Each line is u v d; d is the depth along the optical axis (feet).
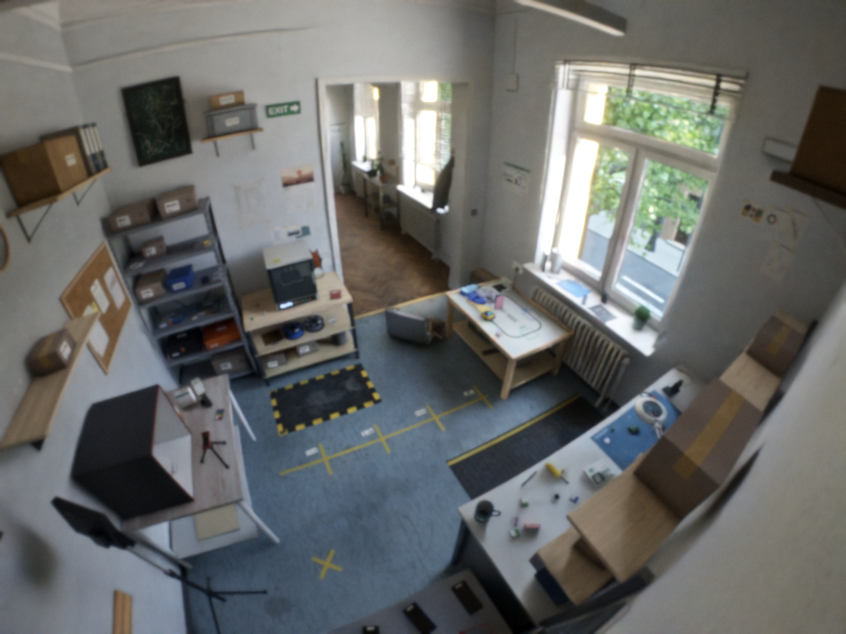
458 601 3.889
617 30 3.699
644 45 5.669
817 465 0.861
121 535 2.754
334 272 11.685
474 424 9.630
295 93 8.153
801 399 1.939
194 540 5.752
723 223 5.628
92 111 5.724
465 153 11.630
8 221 3.264
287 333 10.320
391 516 7.375
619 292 9.571
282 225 10.087
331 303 10.165
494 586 4.908
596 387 9.945
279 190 9.475
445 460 8.675
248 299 10.344
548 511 4.685
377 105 19.593
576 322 10.032
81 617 2.555
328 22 7.387
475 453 8.822
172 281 8.172
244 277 10.332
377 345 12.382
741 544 0.982
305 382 10.815
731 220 5.447
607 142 8.293
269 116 8.156
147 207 6.973
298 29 7.170
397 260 17.673
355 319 13.613
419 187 19.226
